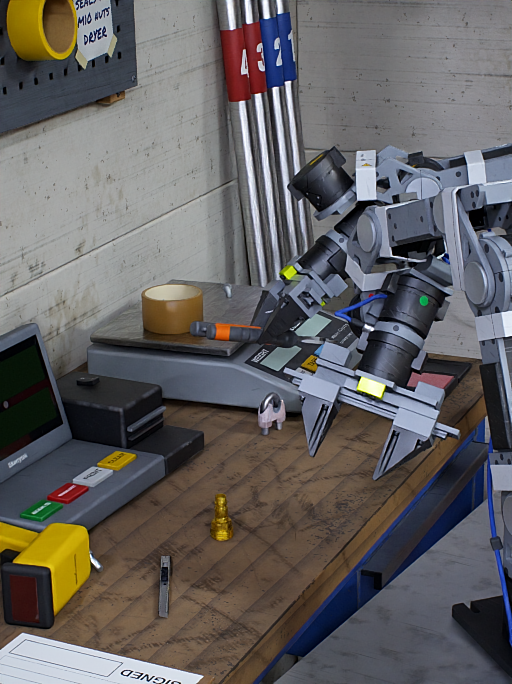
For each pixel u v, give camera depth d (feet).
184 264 9.030
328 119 10.141
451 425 7.210
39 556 5.574
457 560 5.965
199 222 9.141
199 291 7.607
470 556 5.993
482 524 6.249
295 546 6.099
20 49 6.861
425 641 5.407
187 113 8.860
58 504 6.201
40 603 5.501
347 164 10.177
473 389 7.631
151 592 5.778
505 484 5.208
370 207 5.879
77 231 7.939
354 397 5.833
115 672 5.231
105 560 6.028
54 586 5.555
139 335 7.519
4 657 5.339
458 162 6.497
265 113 9.294
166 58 8.571
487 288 5.133
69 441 6.846
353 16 9.870
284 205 9.639
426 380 7.629
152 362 7.452
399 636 5.443
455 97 9.756
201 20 8.887
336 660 5.304
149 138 8.499
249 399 7.333
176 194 8.849
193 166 8.997
